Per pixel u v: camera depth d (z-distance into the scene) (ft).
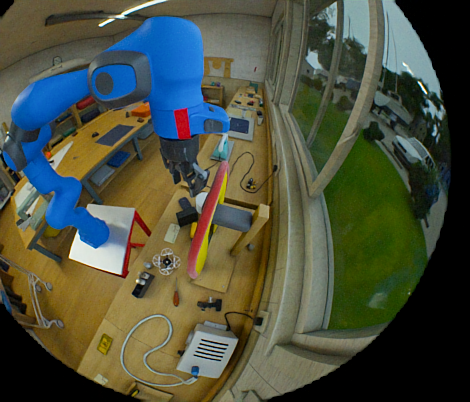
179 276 1.796
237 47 9.914
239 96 8.768
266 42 8.814
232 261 1.949
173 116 0.636
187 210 2.363
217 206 1.372
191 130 0.705
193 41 0.463
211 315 1.316
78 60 8.363
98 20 5.514
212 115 0.706
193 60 0.511
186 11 7.856
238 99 8.252
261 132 5.169
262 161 3.902
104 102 0.529
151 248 2.123
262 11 6.449
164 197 6.323
